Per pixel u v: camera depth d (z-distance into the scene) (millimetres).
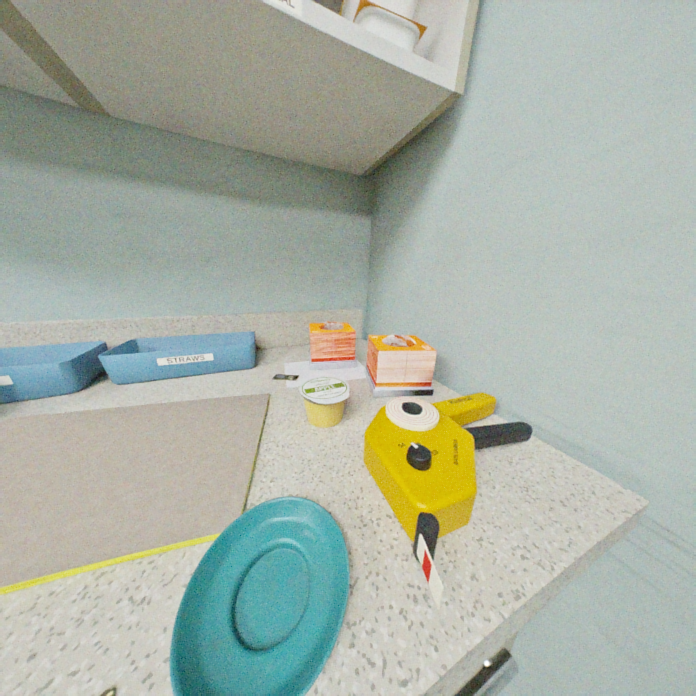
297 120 400
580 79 252
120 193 447
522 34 295
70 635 137
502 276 339
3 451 257
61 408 346
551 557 175
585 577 296
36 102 386
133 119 419
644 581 252
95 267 464
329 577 150
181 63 305
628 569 261
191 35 271
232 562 157
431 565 142
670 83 207
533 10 285
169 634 136
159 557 169
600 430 263
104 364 393
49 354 444
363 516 197
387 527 189
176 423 300
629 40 224
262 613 140
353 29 270
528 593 155
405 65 302
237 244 545
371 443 225
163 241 491
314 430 302
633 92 223
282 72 310
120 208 453
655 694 261
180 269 517
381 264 633
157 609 145
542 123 282
